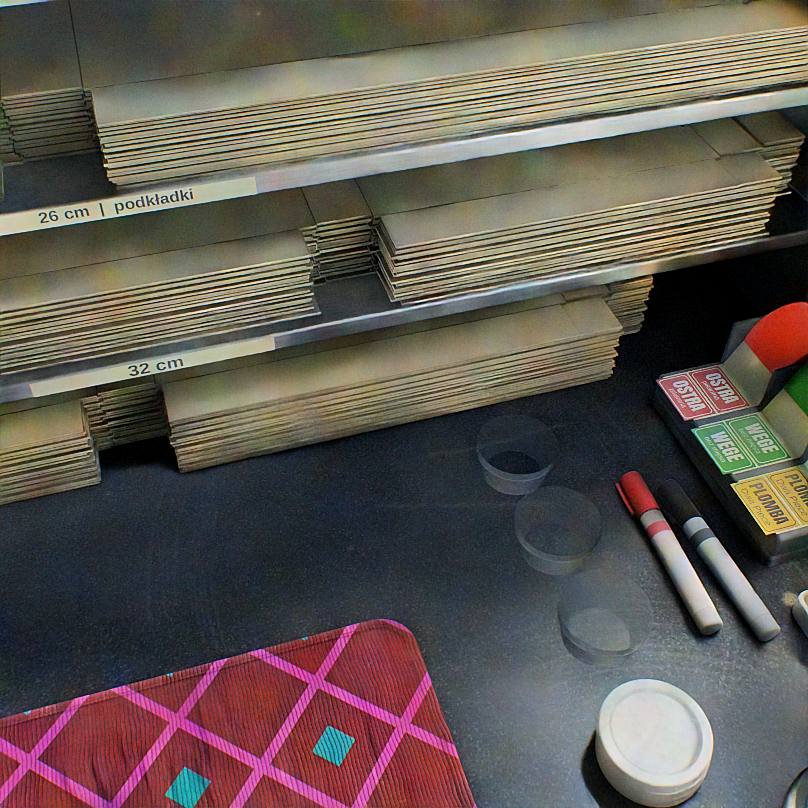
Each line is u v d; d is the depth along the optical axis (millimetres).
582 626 633
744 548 679
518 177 691
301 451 740
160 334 637
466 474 725
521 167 700
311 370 714
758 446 701
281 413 710
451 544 679
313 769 562
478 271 672
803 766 567
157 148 535
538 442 749
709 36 593
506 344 737
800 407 699
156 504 702
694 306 867
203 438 703
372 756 567
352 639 622
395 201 668
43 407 685
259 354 726
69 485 705
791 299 813
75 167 562
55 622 632
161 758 565
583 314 766
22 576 657
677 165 704
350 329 665
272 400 694
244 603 643
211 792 552
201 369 714
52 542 677
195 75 552
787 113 769
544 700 596
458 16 611
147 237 636
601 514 699
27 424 673
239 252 625
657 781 530
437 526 690
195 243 631
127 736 575
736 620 637
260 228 644
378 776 559
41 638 624
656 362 814
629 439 752
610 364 786
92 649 618
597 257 699
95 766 562
